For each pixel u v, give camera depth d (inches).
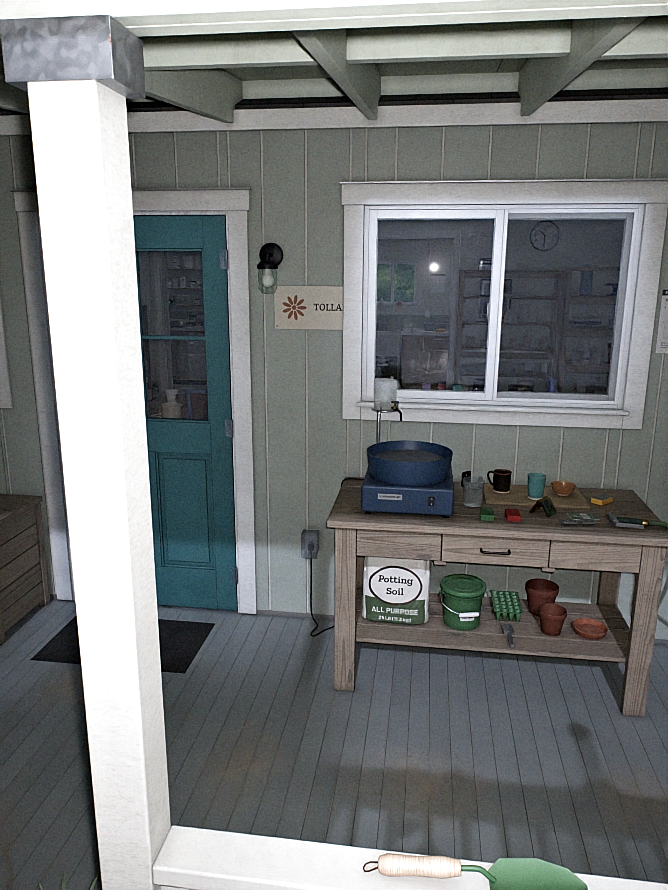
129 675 40.02
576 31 65.32
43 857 84.17
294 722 109.56
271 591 142.02
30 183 128.65
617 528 106.98
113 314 35.15
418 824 89.56
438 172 118.38
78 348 35.63
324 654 128.98
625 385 122.52
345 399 129.62
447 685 119.58
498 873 42.59
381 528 108.57
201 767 99.54
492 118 108.30
